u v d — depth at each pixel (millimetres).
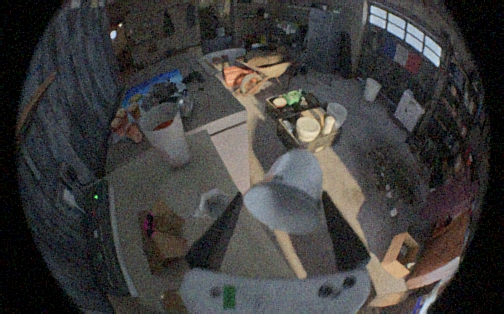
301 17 3296
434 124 1332
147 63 3125
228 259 296
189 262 84
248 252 308
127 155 535
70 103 296
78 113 376
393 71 2121
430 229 728
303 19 3282
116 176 421
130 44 2373
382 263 747
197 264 83
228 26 5687
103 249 194
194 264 84
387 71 2273
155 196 390
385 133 1851
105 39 618
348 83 2813
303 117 1499
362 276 52
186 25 2995
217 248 98
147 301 174
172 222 343
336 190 1345
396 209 1032
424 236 722
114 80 913
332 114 1714
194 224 348
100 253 181
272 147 1693
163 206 338
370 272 753
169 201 384
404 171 1391
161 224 319
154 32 2651
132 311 119
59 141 211
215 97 769
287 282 63
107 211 283
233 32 3918
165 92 563
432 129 1411
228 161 876
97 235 213
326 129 1497
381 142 1730
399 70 1916
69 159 272
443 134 1045
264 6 3471
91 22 286
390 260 666
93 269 150
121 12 1604
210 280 66
